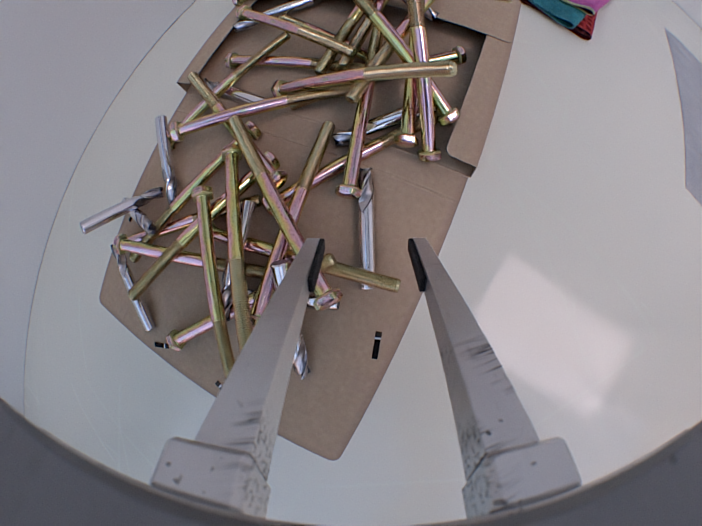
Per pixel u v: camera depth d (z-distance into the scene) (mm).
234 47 222
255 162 167
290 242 159
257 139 206
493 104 169
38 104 155
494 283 175
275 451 182
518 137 181
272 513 176
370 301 183
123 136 231
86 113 219
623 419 147
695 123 151
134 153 225
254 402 52
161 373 199
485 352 62
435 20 199
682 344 142
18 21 77
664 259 154
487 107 169
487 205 180
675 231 154
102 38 180
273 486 179
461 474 163
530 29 188
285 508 176
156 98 230
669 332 147
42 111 164
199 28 235
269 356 63
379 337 179
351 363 181
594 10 148
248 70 198
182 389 195
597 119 173
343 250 189
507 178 180
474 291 176
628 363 152
